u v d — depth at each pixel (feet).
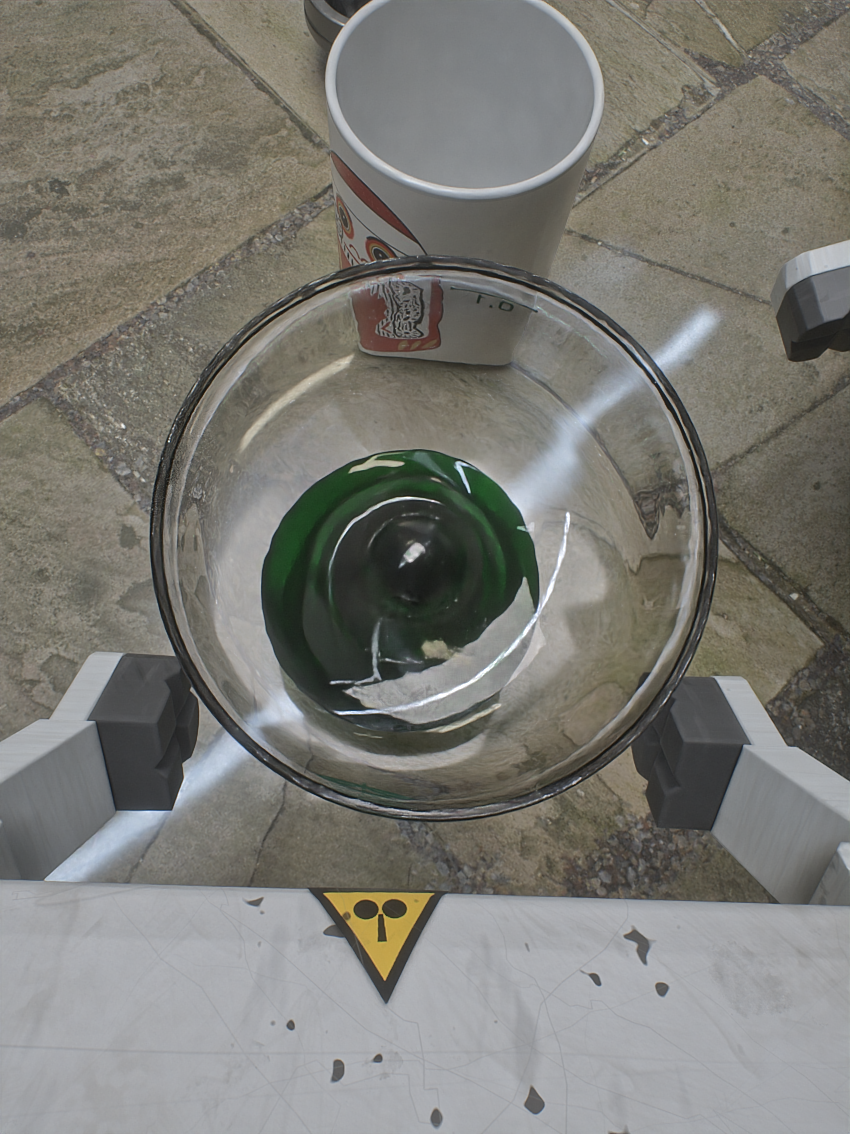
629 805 0.792
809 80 1.091
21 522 0.848
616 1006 0.200
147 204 0.977
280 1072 0.182
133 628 0.820
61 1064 0.182
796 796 0.314
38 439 0.878
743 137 1.055
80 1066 0.181
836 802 0.302
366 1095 0.179
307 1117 0.175
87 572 0.836
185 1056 0.184
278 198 0.989
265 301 0.944
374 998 0.199
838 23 1.126
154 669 0.359
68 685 0.800
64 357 0.909
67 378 0.901
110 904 0.221
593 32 1.098
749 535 0.885
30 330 0.917
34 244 0.952
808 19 1.125
